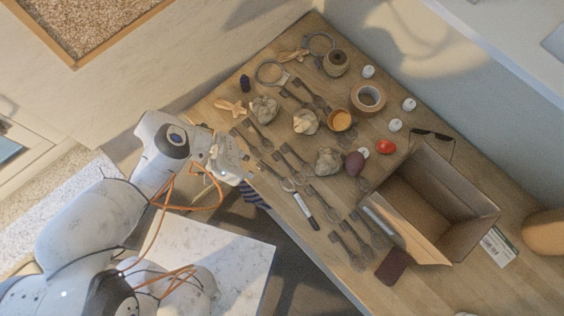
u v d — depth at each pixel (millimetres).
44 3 570
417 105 1131
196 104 1127
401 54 1074
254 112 1098
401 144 1090
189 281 863
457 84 984
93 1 629
